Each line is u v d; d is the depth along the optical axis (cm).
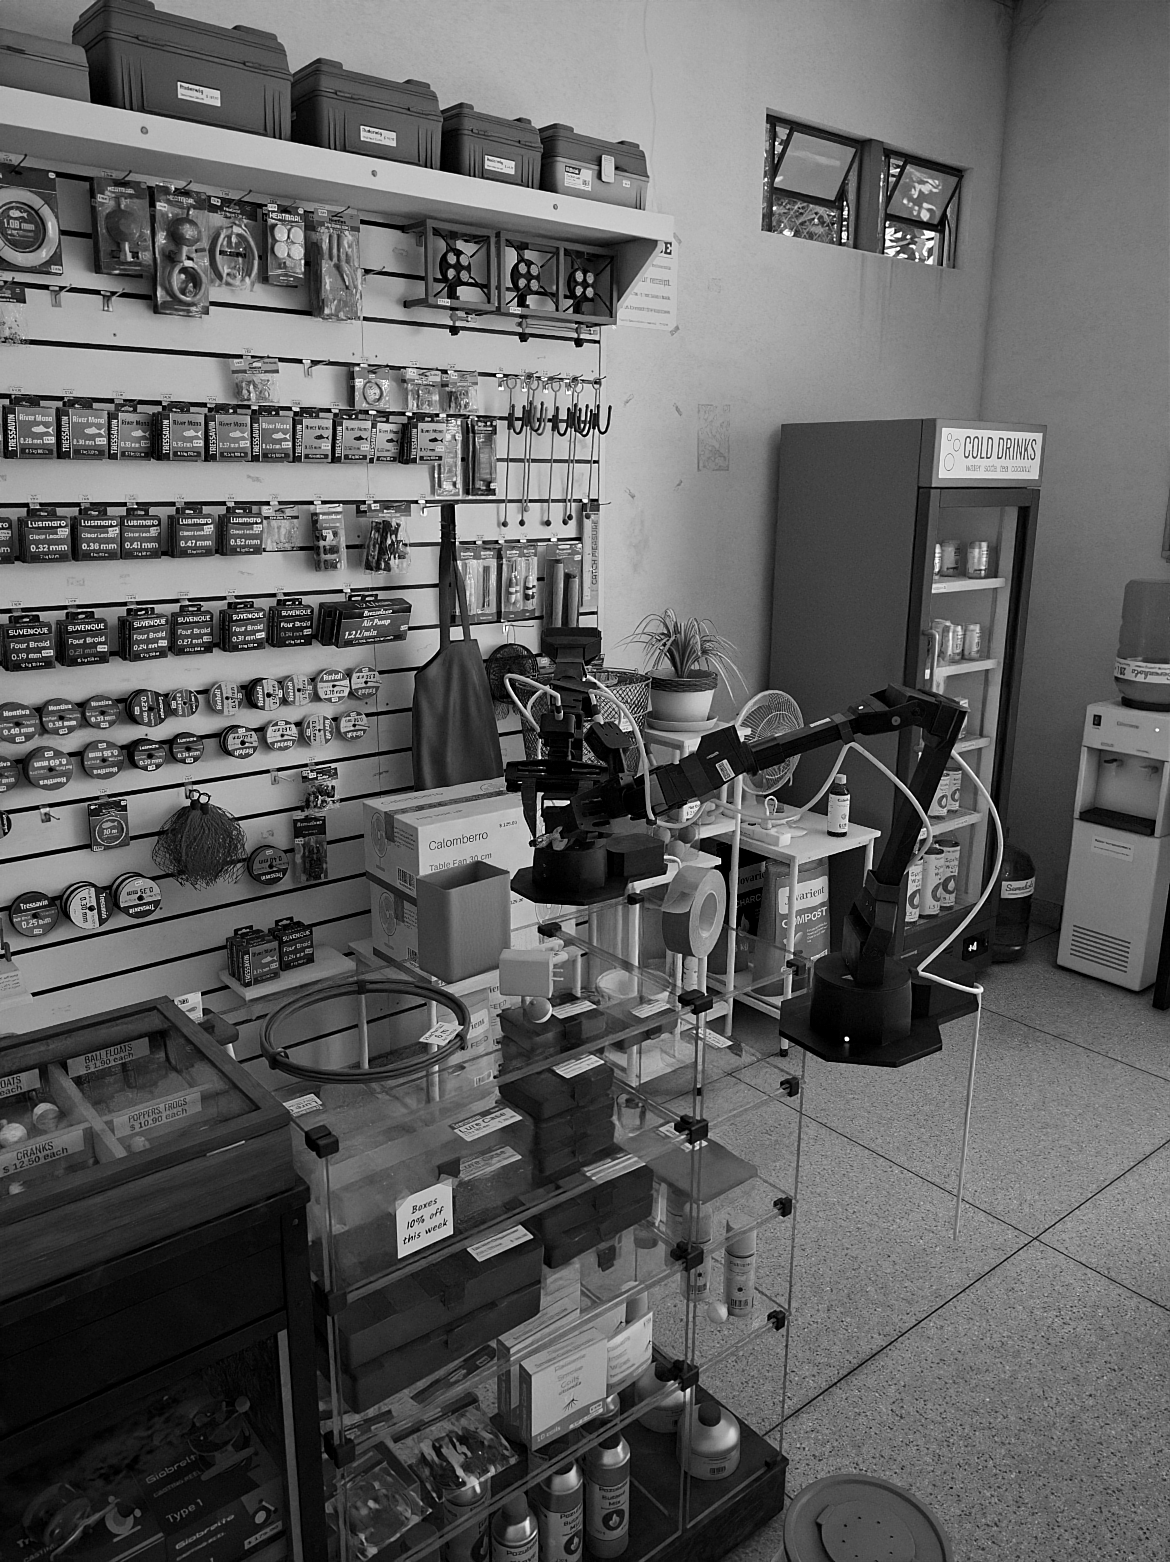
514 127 274.5
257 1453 139.1
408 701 317.6
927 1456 213.3
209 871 279.9
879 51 383.5
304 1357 129.9
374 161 250.3
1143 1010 393.9
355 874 318.1
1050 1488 206.6
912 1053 144.6
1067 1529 198.5
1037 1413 223.3
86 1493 133.4
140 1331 116.9
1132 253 403.5
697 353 360.2
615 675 332.9
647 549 363.4
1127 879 400.9
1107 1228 278.8
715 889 175.7
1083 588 435.9
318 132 246.7
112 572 262.0
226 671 283.4
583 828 146.6
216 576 277.2
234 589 280.5
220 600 279.0
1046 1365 235.4
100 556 253.6
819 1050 145.1
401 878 285.6
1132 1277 261.7
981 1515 201.1
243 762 291.0
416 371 294.3
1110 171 405.0
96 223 243.6
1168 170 390.4
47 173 234.6
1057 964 430.9
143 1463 147.0
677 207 344.0
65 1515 126.3
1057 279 425.3
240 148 232.4
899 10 385.5
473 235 296.9
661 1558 179.6
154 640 262.5
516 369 318.0
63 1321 111.1
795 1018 153.7
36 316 242.2
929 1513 174.8
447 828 280.1
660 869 211.7
